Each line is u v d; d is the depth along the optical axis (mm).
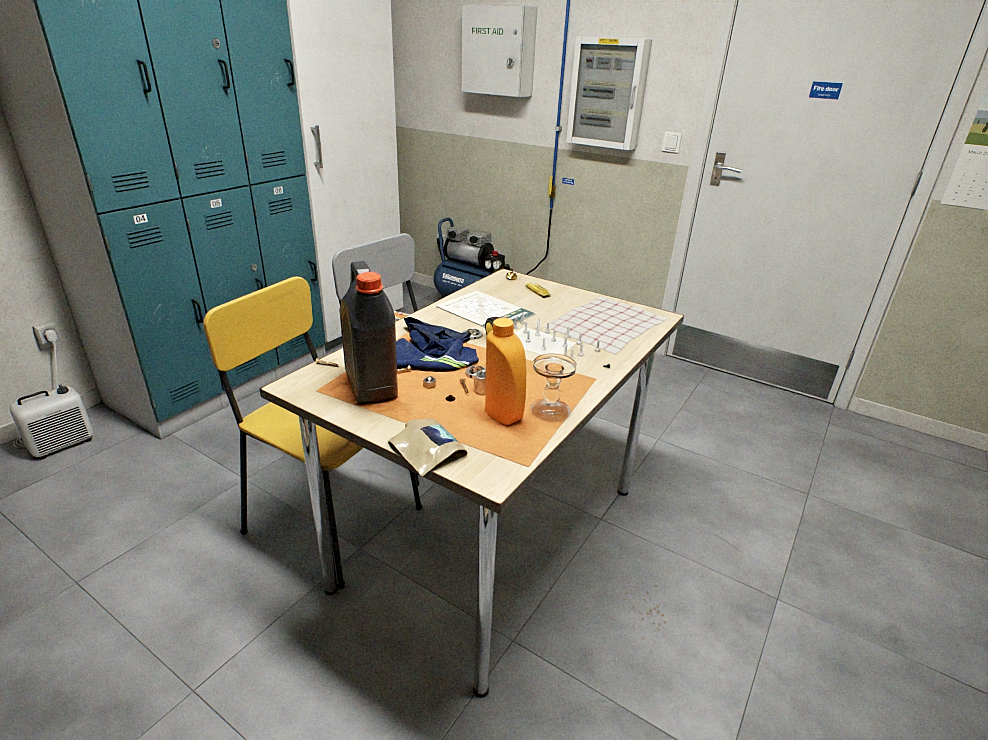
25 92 1932
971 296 2404
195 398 2511
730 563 1971
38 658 1595
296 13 2388
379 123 2936
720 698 1562
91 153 1918
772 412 2798
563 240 3339
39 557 1894
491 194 3484
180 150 2151
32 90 1901
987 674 1649
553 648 1674
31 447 2268
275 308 1832
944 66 2182
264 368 2772
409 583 1855
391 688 1555
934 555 2035
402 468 2344
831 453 2531
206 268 2375
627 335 1773
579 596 1834
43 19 1715
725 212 2804
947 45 2155
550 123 3111
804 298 2759
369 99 2837
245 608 1754
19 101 1980
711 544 2044
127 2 1876
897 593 1886
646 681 1597
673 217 2946
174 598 1776
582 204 3189
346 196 2898
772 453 2515
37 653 1607
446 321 1819
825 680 1617
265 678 1567
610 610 1792
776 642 1716
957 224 2338
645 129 2856
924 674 1643
